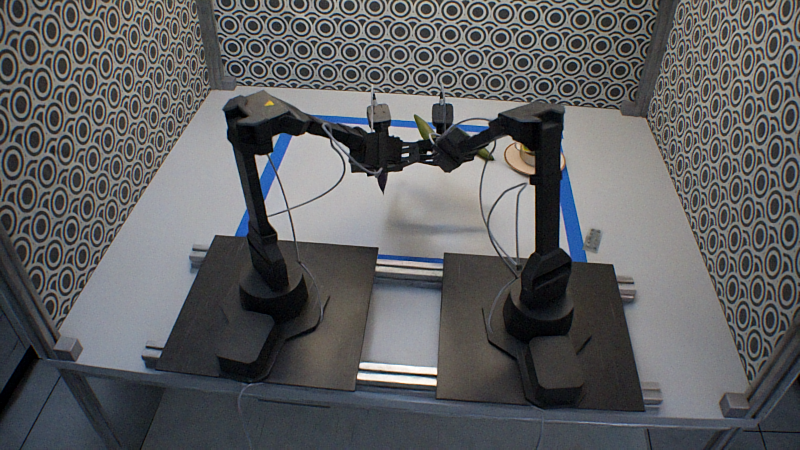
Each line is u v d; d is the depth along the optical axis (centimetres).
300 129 97.3
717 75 140.0
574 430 168.7
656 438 190.9
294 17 185.3
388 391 112.6
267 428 167.6
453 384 109.7
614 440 166.1
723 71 136.8
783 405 199.3
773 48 113.8
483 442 165.8
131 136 148.8
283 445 163.7
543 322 111.2
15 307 105.8
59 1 113.1
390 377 111.3
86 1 122.6
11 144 103.3
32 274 112.2
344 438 166.0
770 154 113.9
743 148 125.5
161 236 144.9
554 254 108.8
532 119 95.8
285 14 184.9
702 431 192.5
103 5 129.5
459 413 113.4
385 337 123.5
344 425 169.1
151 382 118.9
